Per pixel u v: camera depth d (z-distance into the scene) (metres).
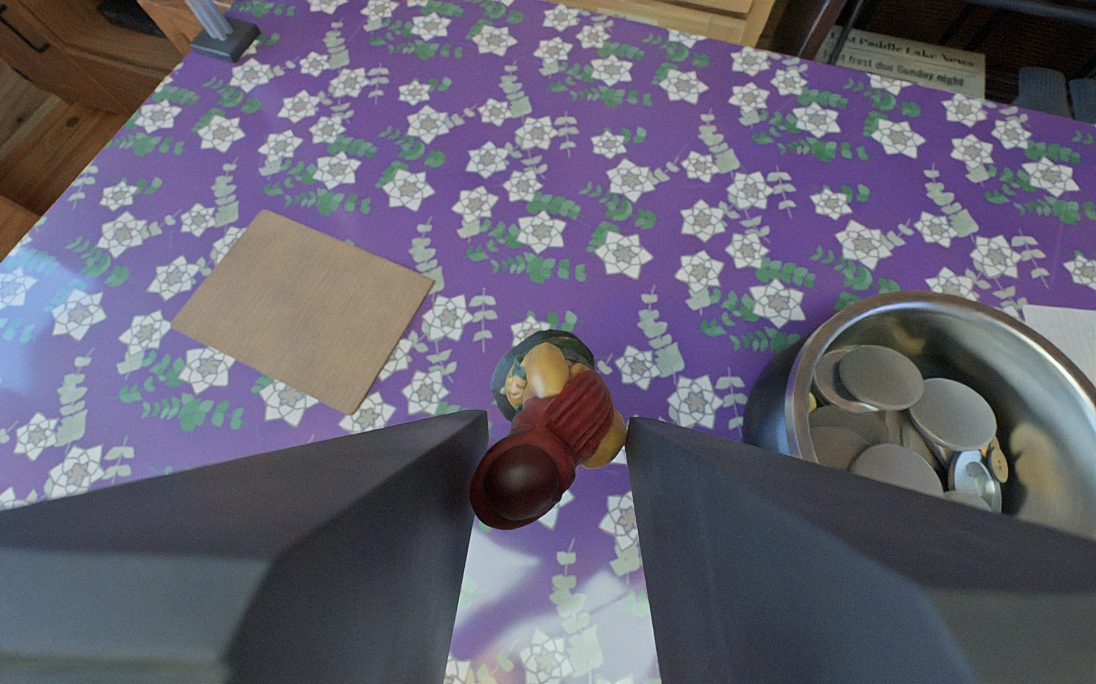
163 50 1.149
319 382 0.395
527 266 0.436
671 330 0.410
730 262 0.433
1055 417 0.303
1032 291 0.415
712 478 0.057
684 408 0.384
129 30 1.178
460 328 0.415
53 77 1.337
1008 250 0.431
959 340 0.332
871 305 0.311
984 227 0.440
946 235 0.438
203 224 0.461
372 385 0.397
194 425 0.388
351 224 0.457
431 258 0.441
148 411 0.393
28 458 0.381
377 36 0.553
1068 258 0.427
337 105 0.515
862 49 0.813
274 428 0.386
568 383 0.106
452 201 0.465
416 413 0.388
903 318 0.330
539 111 0.505
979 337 0.320
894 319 0.332
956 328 0.324
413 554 0.053
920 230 0.441
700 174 0.470
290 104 0.517
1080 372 0.291
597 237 0.446
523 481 0.088
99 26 1.186
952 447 0.316
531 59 0.534
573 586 0.339
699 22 0.680
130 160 0.493
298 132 0.502
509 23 0.556
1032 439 0.318
